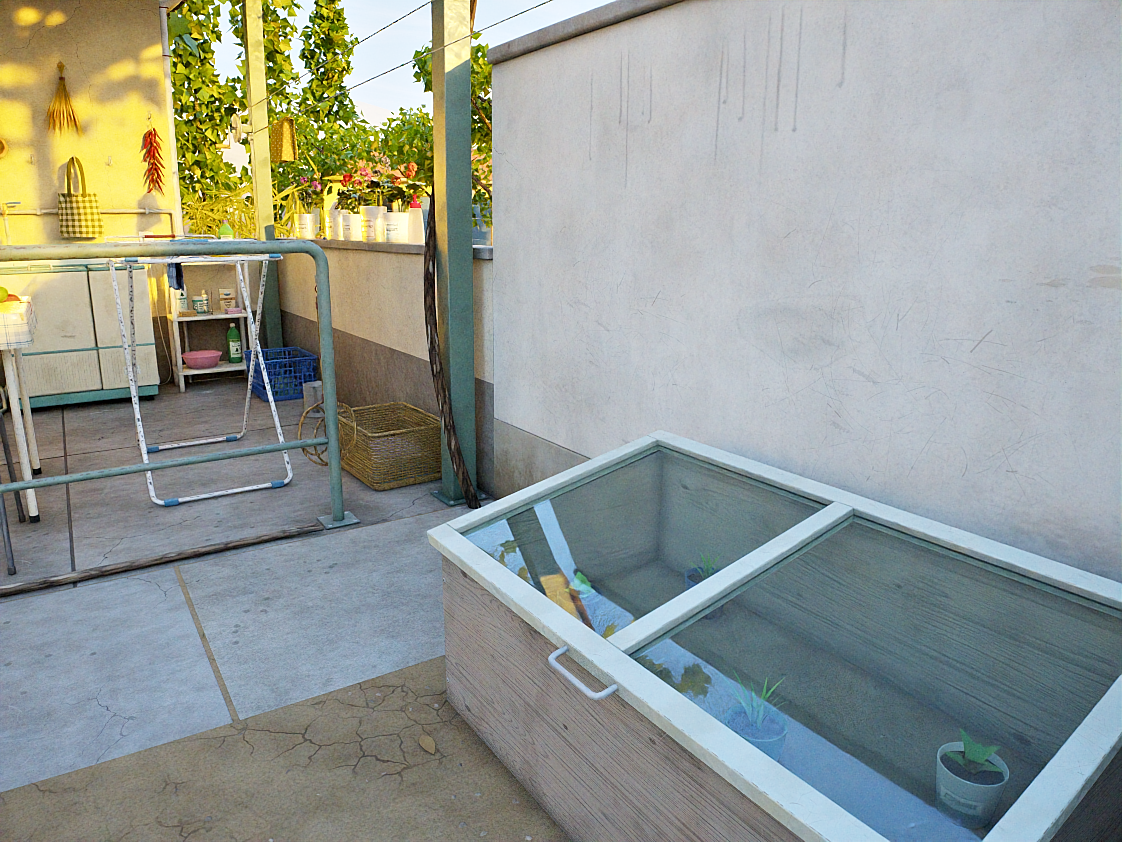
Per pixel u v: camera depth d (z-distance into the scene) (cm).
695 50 172.2
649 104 187.5
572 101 213.6
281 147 372.2
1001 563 113.3
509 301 257.7
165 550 235.7
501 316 263.6
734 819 89.7
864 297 145.0
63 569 220.3
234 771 139.0
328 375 247.4
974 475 131.2
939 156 128.5
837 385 153.0
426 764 142.7
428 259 265.6
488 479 288.5
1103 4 103.8
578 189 216.9
